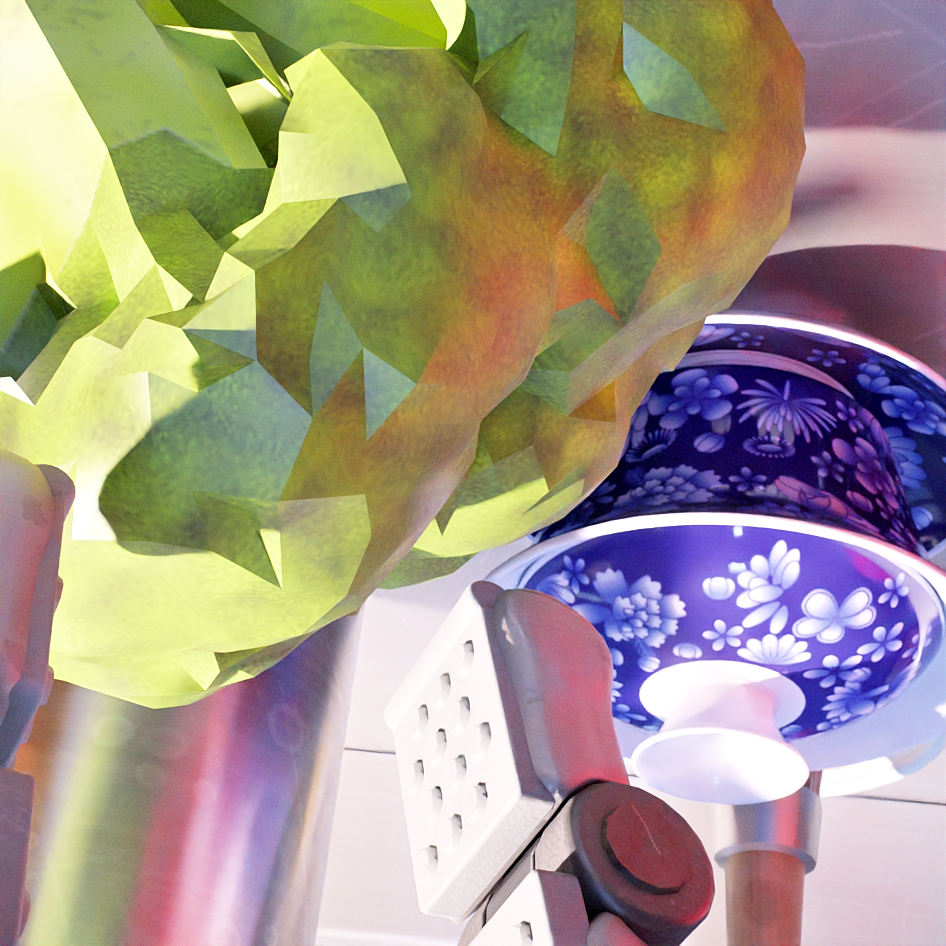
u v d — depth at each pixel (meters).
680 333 0.187
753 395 0.299
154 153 0.150
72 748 0.297
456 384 0.134
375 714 0.491
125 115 0.150
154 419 0.128
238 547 0.132
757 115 0.152
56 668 0.174
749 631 0.283
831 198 0.290
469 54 0.146
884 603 0.284
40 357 0.143
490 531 0.171
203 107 0.152
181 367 0.126
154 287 0.134
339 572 0.139
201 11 0.172
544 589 0.298
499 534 0.173
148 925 0.284
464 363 0.135
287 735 0.319
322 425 0.129
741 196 0.153
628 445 0.299
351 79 0.131
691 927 0.117
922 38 0.259
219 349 0.126
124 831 0.290
